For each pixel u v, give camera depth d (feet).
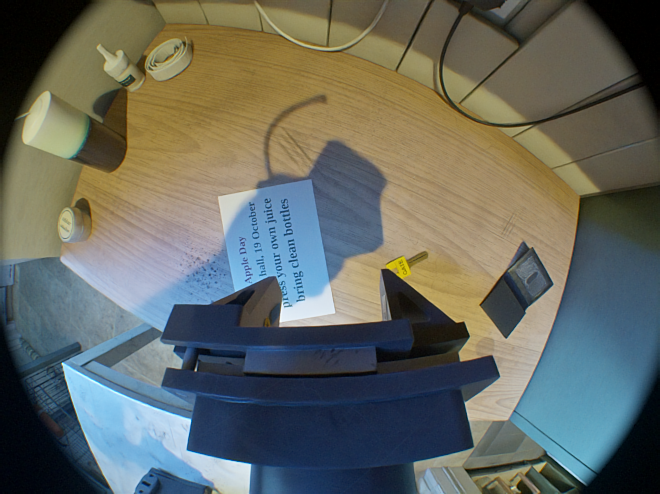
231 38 0.837
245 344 0.228
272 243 0.856
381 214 0.900
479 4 0.400
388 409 0.184
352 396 0.186
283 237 0.860
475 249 0.940
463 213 0.934
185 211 0.829
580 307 0.872
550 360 0.932
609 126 0.507
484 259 0.944
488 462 4.096
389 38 0.723
